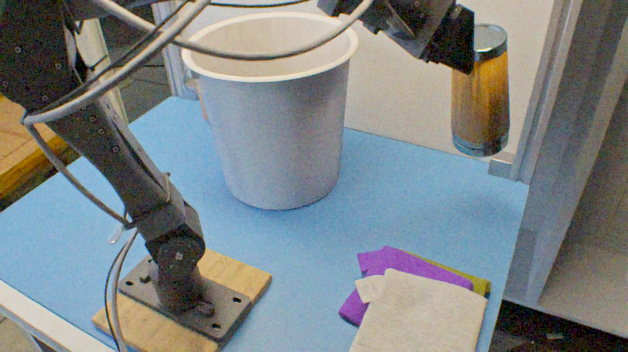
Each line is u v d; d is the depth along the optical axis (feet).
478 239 2.433
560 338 4.806
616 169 4.729
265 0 3.059
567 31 2.193
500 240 2.420
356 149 3.125
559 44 2.272
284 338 2.013
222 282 2.205
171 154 3.161
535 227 5.596
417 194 2.739
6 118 5.971
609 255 5.264
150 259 2.294
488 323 2.027
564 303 4.777
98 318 2.057
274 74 2.955
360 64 3.000
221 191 2.827
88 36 4.659
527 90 2.582
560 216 4.064
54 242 2.524
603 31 4.045
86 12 1.249
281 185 2.541
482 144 2.137
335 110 2.417
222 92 2.213
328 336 2.013
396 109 3.063
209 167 3.026
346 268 2.314
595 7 3.994
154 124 3.487
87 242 2.517
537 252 4.926
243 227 2.572
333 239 2.476
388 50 2.852
